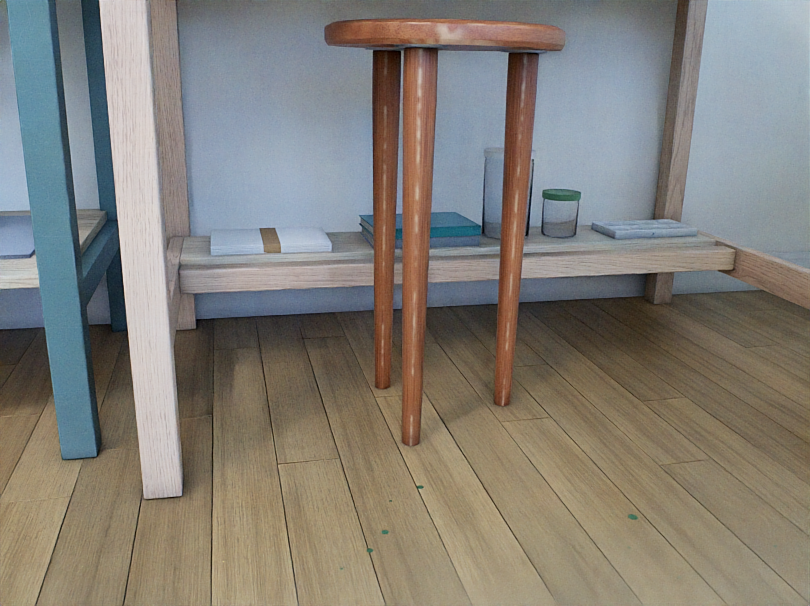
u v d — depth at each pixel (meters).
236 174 1.505
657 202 1.694
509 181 1.083
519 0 1.533
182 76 1.429
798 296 1.297
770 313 1.684
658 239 1.502
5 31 1.338
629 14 1.595
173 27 1.332
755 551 0.838
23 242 1.118
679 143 1.627
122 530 0.852
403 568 0.799
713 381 1.304
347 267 1.281
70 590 0.752
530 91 1.043
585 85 1.618
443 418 1.145
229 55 1.437
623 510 0.913
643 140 1.687
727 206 1.787
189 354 1.373
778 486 0.972
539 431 1.110
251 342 1.439
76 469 0.977
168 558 0.805
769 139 1.761
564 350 1.434
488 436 1.092
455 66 1.542
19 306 1.473
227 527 0.863
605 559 0.821
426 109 0.917
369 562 0.808
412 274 0.980
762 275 1.383
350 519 0.884
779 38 1.691
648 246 1.477
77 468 0.979
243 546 0.829
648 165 1.708
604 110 1.645
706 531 0.874
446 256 1.349
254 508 0.901
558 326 1.567
